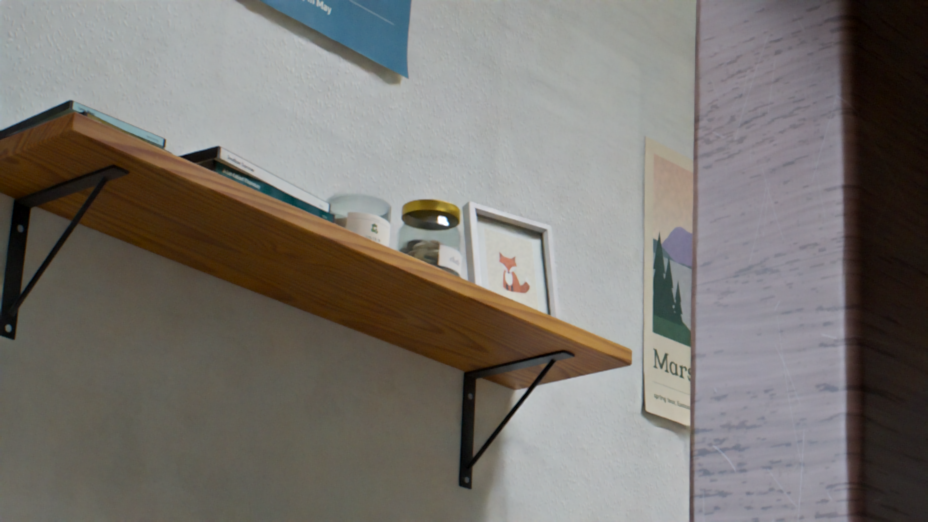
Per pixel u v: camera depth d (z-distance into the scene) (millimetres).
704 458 484
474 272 2720
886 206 496
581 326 3037
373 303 2550
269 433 2484
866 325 477
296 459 2513
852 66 497
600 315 3079
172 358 2379
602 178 3151
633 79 3269
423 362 2740
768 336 485
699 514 480
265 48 2608
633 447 3080
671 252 3257
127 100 2398
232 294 2480
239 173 2299
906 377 488
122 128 2175
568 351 2728
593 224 3110
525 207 2984
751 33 514
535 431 2902
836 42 500
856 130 492
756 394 481
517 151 2994
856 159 490
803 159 495
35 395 2202
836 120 493
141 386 2331
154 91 2437
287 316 2550
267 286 2490
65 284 2268
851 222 483
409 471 2675
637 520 3052
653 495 3097
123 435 2294
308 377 2559
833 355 474
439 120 2865
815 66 501
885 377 480
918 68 523
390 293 2518
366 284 2489
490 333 2658
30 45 2289
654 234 3229
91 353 2280
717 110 513
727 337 491
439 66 2887
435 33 2894
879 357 479
